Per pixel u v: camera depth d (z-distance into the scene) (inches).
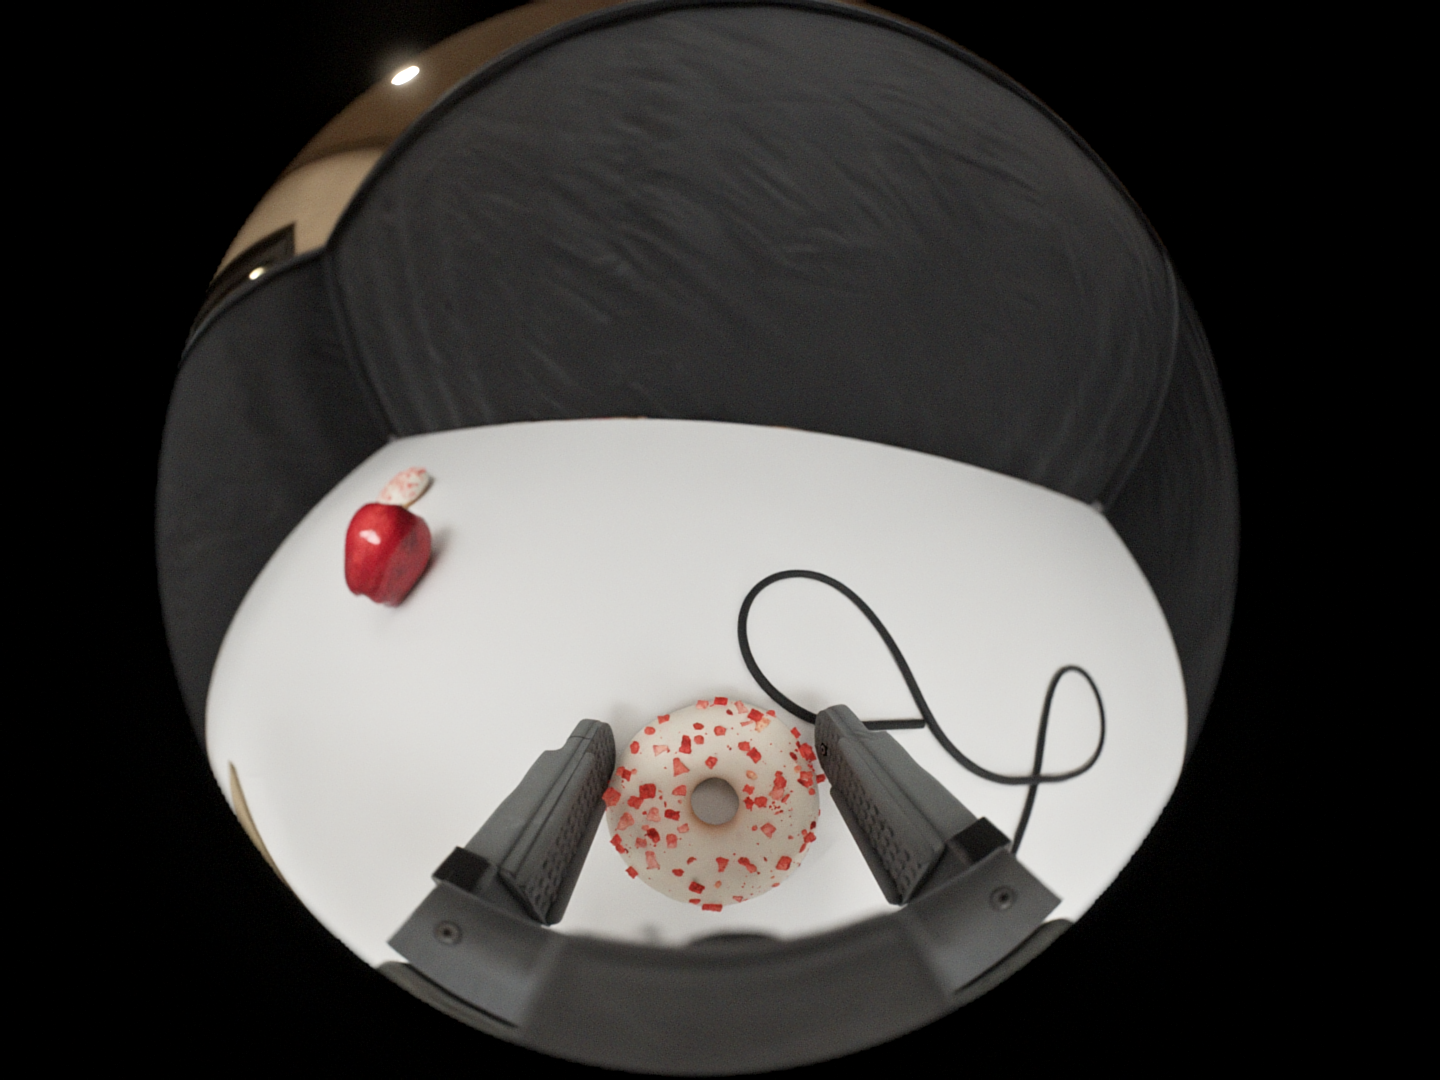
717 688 4.77
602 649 5.36
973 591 5.64
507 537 7.82
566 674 4.91
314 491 11.02
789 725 4.16
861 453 10.96
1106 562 4.98
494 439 13.88
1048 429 7.52
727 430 12.39
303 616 4.47
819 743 3.39
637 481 9.64
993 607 5.16
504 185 5.49
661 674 4.99
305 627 4.18
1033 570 5.73
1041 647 3.90
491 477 10.63
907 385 9.61
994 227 3.40
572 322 10.63
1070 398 5.84
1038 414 7.50
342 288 7.04
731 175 5.57
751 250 7.62
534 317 10.61
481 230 7.09
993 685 3.75
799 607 5.94
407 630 5.17
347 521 9.16
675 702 4.59
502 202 6.16
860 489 9.05
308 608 4.80
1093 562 5.23
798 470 9.91
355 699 3.34
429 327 10.76
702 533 7.72
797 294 8.45
